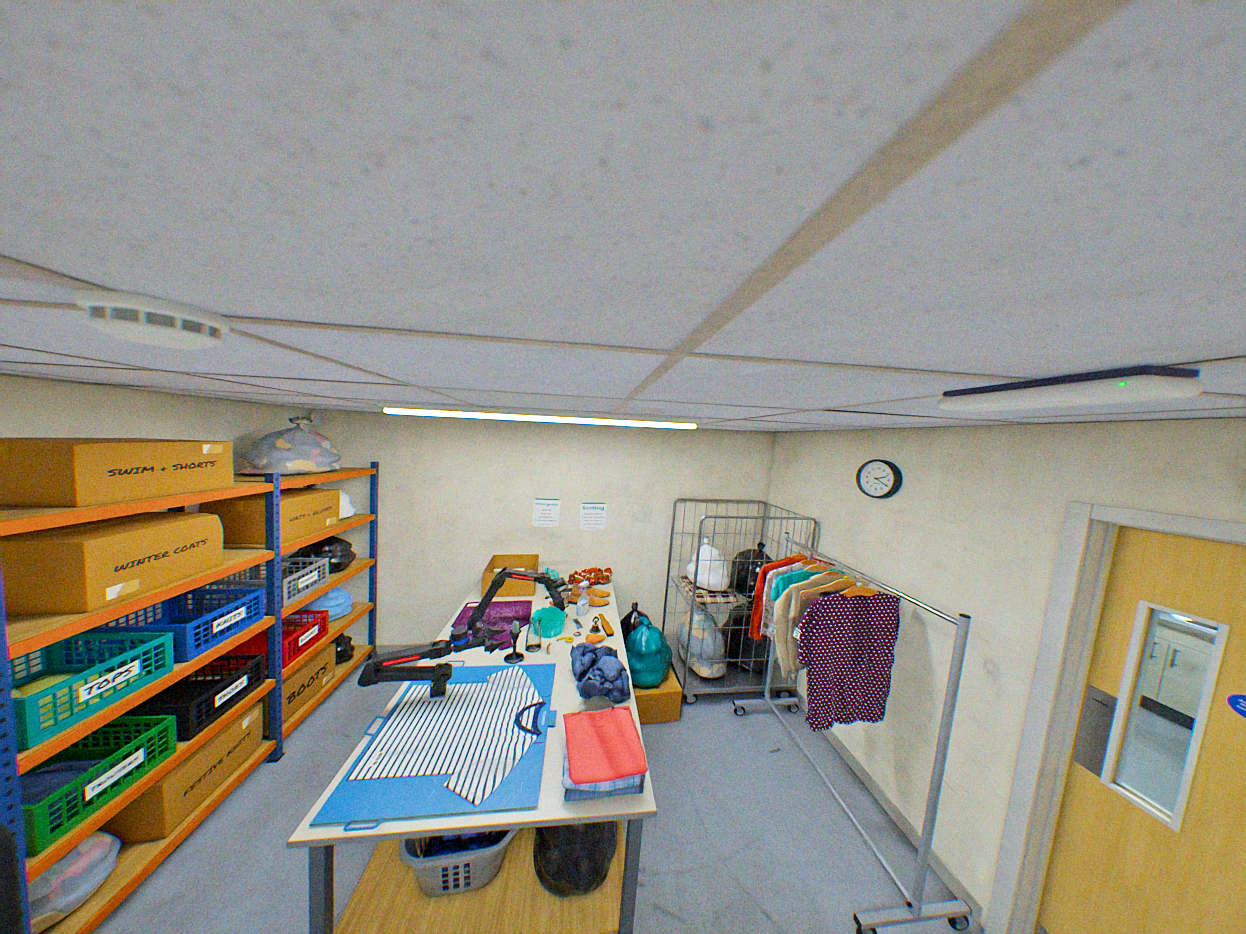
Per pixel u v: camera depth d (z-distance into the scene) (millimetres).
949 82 123
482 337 468
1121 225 196
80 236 257
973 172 165
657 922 1333
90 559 1146
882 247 227
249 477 1901
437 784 1126
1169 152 149
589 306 347
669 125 144
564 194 188
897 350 451
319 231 235
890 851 1605
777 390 801
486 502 2844
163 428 1704
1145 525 1024
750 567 2385
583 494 2930
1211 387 580
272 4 109
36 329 546
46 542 1114
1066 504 1205
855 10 104
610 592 2616
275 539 1801
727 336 424
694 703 2464
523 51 119
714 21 108
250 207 212
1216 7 102
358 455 2697
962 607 1505
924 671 1648
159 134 161
